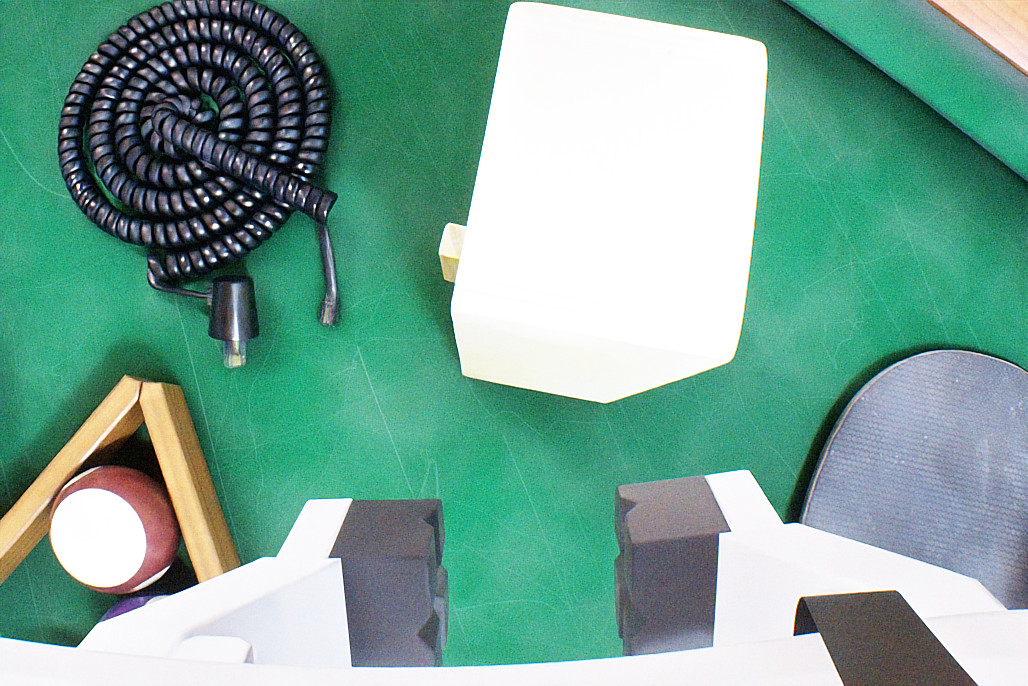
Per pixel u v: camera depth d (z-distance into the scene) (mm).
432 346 400
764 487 351
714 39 209
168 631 66
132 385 385
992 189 369
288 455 395
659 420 370
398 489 381
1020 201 364
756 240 387
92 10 489
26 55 487
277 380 407
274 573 78
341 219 427
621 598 85
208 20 461
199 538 358
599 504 363
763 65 205
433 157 428
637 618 77
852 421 343
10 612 389
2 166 468
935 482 324
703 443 363
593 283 196
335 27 459
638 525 79
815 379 361
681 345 187
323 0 466
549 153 207
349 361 404
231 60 450
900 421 338
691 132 203
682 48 210
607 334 191
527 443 378
